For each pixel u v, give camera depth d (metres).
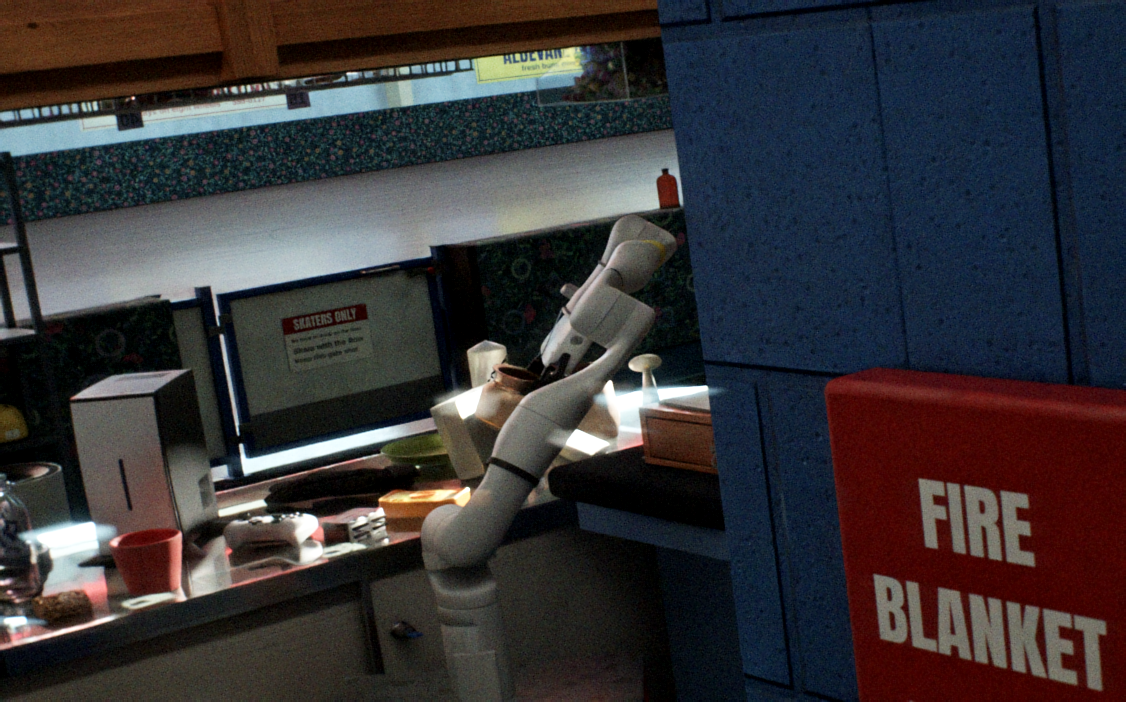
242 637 2.996
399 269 8.313
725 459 1.044
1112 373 0.826
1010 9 0.824
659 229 3.111
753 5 0.947
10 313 7.090
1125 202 0.801
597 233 8.696
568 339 3.147
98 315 7.334
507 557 3.260
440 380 8.492
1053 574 0.823
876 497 0.898
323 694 3.089
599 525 3.176
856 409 0.895
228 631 2.981
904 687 0.913
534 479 2.789
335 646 3.096
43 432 7.043
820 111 0.928
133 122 2.615
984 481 0.843
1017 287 0.857
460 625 2.792
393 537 6.667
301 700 3.066
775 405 1.003
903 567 0.895
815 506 0.996
